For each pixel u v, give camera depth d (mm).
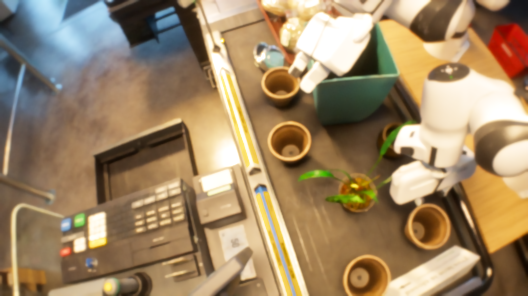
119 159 1103
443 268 622
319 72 385
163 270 689
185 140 1006
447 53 917
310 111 893
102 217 728
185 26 1596
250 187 809
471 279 636
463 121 396
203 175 856
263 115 908
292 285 667
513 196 729
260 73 973
